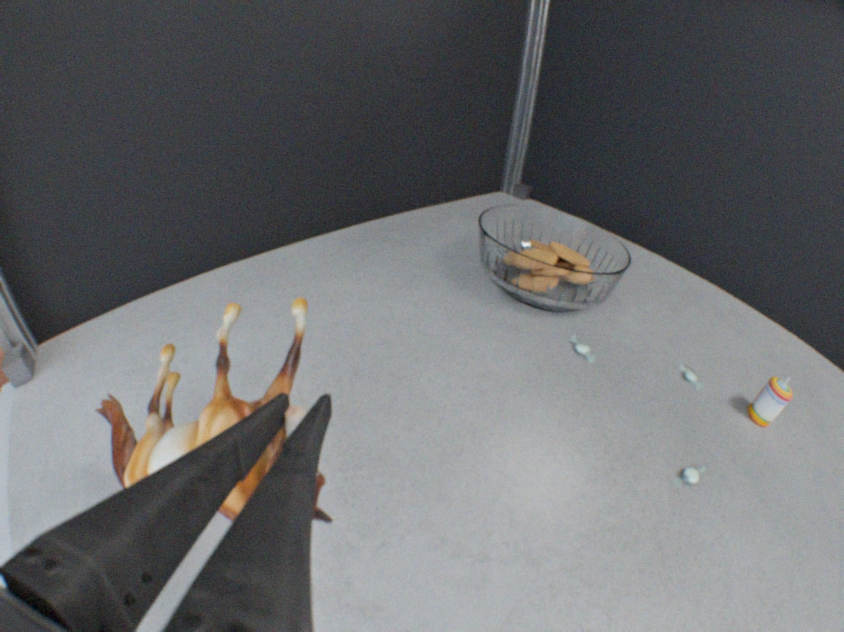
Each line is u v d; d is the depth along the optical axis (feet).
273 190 1.664
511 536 0.772
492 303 1.582
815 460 0.866
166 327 1.266
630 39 1.756
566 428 1.052
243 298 1.467
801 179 1.307
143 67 0.916
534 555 0.730
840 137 0.967
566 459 0.959
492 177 2.880
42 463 0.679
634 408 1.127
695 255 2.102
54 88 0.686
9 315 0.831
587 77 2.136
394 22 1.545
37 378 0.924
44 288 1.007
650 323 1.573
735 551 0.661
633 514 0.806
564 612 0.610
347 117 1.723
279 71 1.336
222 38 1.070
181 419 0.941
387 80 1.746
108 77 0.834
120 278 1.286
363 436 0.985
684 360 1.360
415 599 0.640
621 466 0.937
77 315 1.180
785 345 1.544
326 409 0.457
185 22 0.921
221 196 1.483
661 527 0.765
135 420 0.901
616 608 0.602
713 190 1.829
